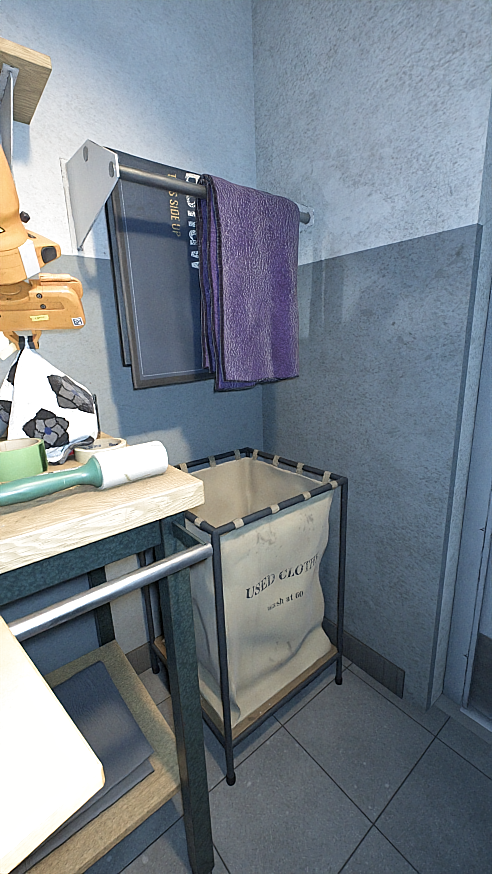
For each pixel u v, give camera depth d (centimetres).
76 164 83.7
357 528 117.1
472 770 95.8
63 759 16.4
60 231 90.8
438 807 88.5
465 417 91.2
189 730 67.2
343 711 112.0
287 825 86.2
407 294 91.5
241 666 100.0
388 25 83.7
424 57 79.4
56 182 88.6
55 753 16.7
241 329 91.7
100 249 97.1
